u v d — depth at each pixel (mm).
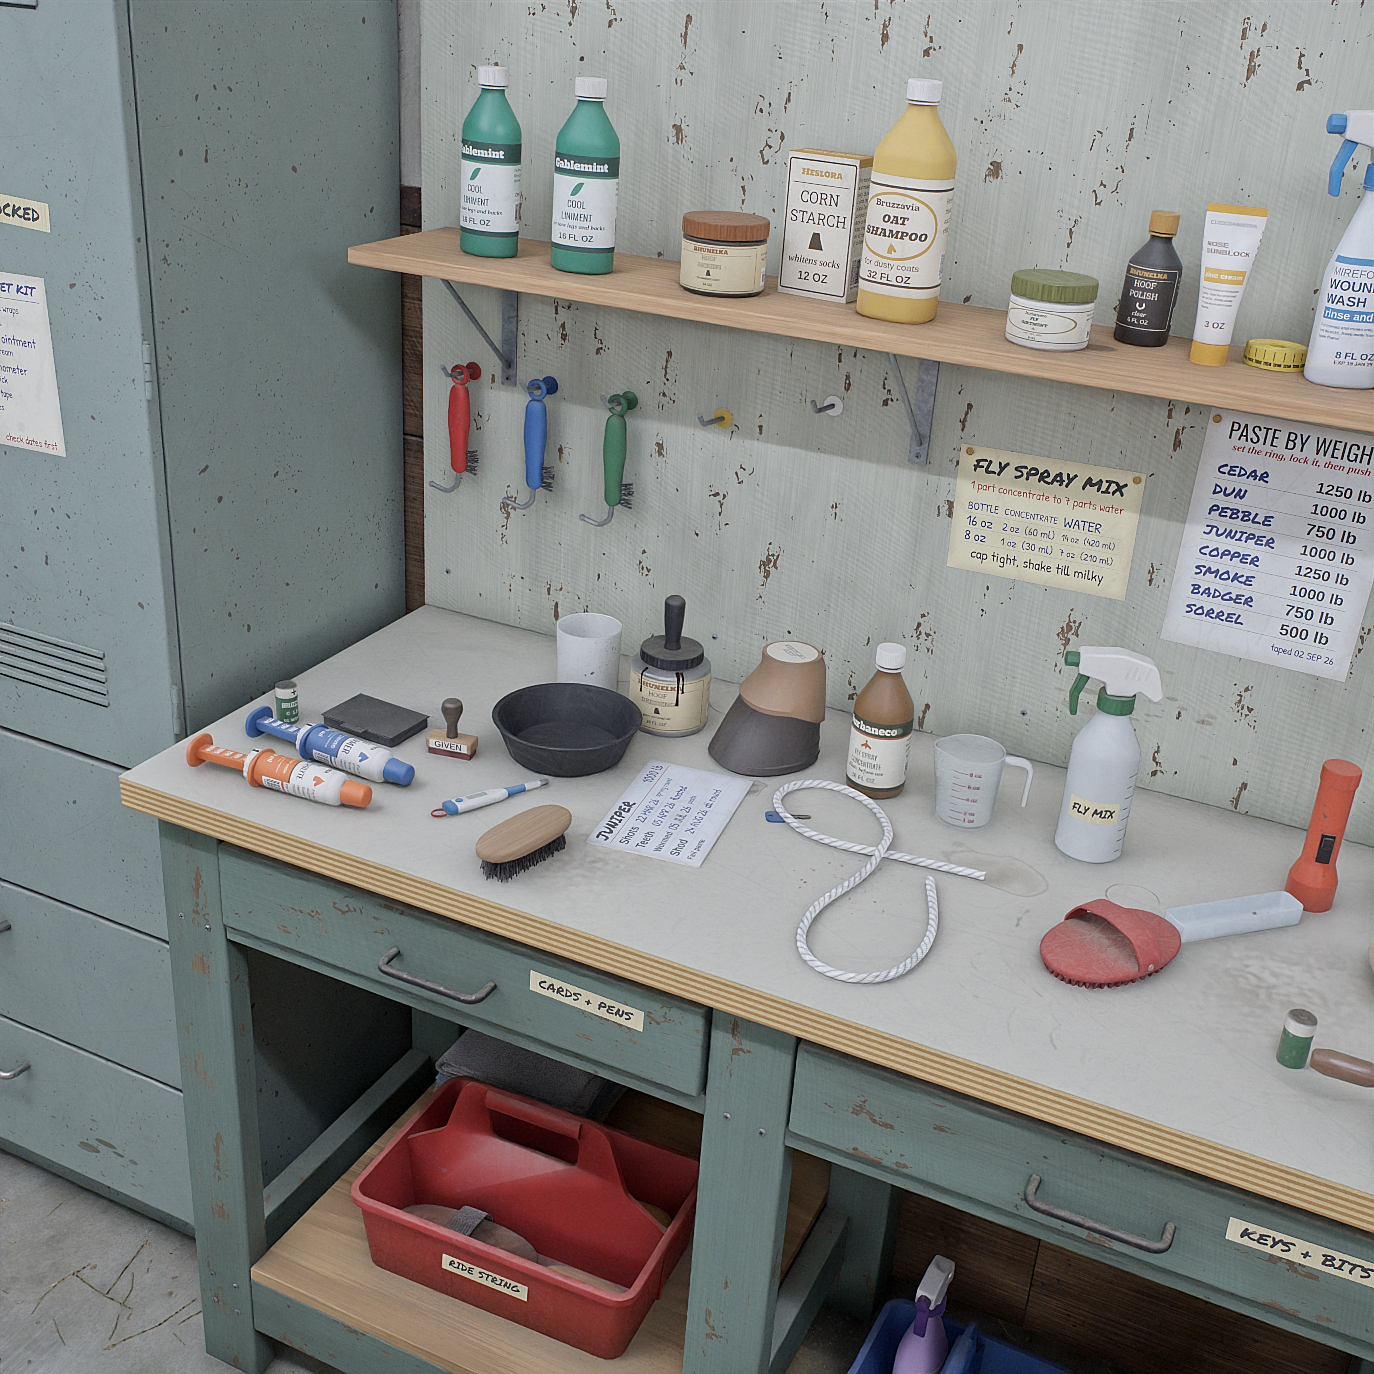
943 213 1593
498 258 1823
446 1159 2074
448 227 1991
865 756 1782
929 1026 1426
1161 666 1803
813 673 1828
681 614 1885
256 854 1735
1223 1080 1382
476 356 2053
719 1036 1541
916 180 1570
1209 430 1686
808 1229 2158
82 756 1972
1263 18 1527
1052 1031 1430
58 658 1918
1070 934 1539
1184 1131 1318
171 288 1700
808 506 1924
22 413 1795
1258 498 1689
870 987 1474
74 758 1973
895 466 1856
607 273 1778
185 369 1749
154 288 1678
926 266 1607
